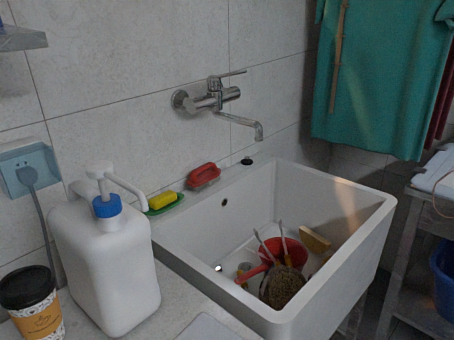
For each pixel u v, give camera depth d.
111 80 0.872
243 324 0.728
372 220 1.012
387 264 2.015
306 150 1.762
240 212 1.296
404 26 1.156
